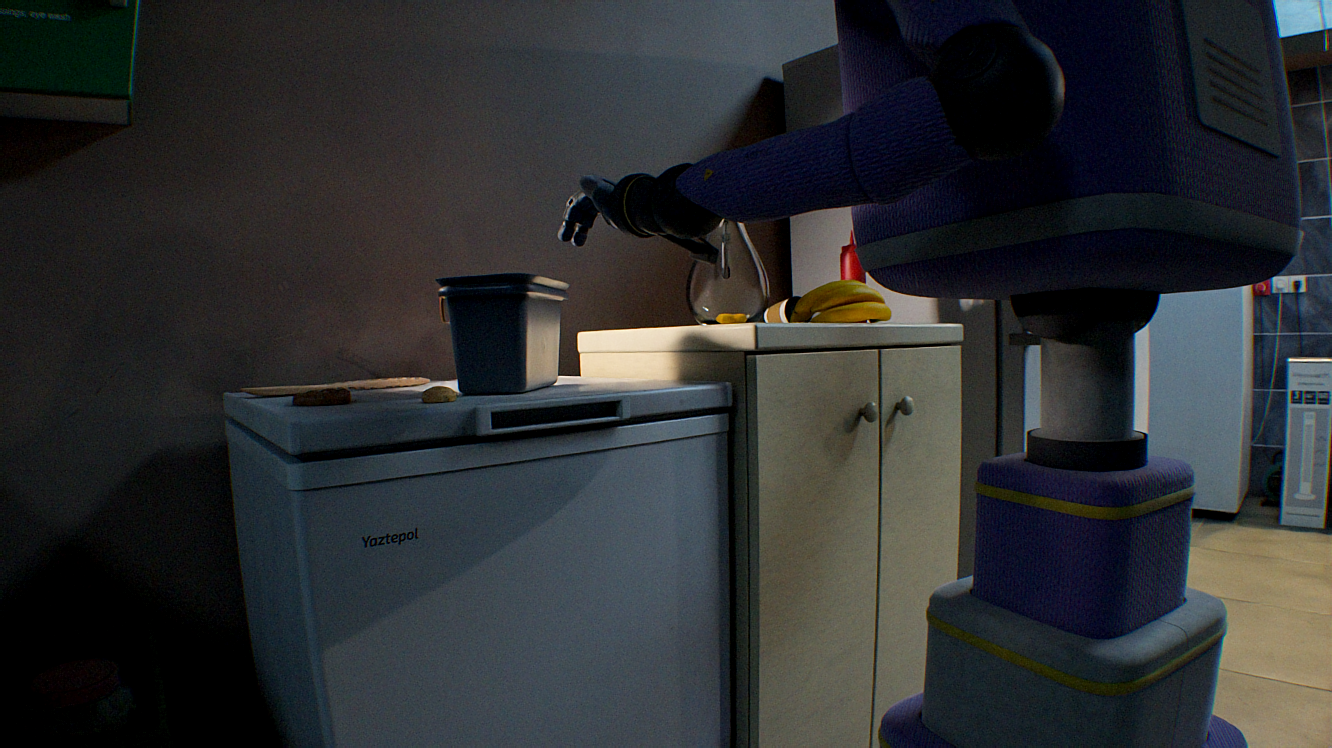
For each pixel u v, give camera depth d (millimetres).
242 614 1068
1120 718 538
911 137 438
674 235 637
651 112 1636
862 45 678
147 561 971
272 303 1104
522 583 724
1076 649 570
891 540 1148
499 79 1371
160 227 980
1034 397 1474
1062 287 602
